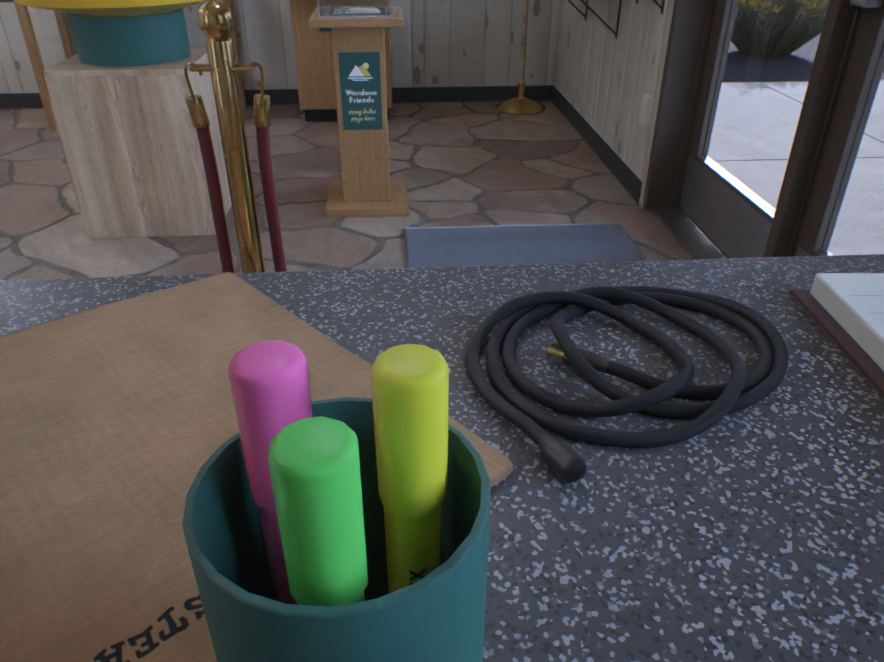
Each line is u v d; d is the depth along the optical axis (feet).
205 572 0.536
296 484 0.480
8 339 1.375
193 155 8.795
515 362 1.323
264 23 14.476
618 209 10.146
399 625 0.529
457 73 15.241
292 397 0.584
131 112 8.481
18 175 11.386
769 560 0.957
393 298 1.587
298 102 15.314
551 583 0.925
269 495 0.630
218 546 0.667
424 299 1.583
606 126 11.763
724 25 8.575
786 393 1.282
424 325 1.486
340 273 1.694
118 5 7.593
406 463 0.602
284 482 0.483
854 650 0.842
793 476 1.097
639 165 10.255
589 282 1.654
